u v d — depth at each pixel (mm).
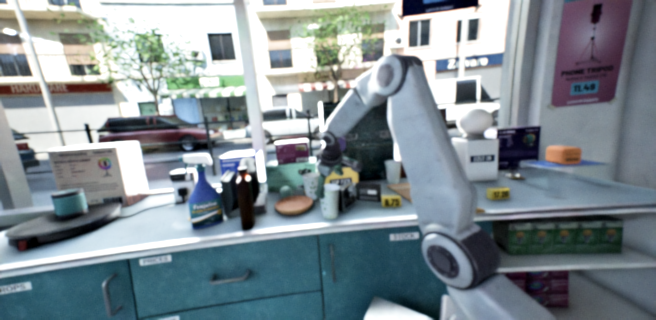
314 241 803
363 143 1216
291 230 778
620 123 1378
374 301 718
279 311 833
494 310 306
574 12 1273
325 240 805
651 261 916
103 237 865
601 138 1385
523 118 1408
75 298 782
